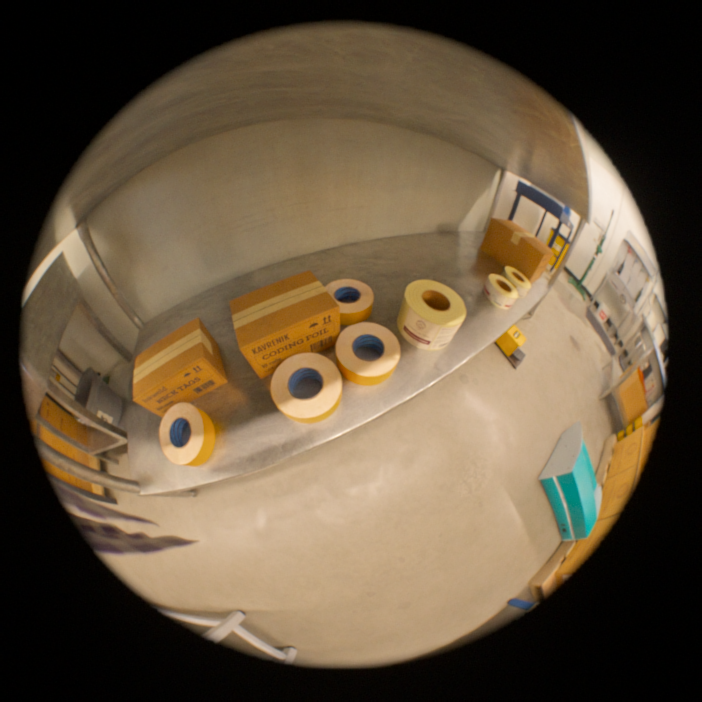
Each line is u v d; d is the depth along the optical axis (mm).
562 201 413
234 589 242
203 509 449
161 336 536
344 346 457
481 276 745
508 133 127
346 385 455
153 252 452
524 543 281
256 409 416
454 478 550
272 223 645
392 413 710
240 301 431
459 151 602
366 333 480
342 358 440
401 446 637
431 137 522
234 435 377
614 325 913
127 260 390
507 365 819
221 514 454
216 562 313
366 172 618
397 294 638
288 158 469
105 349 506
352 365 430
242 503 495
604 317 1066
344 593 297
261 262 750
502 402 708
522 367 809
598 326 1073
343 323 551
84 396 284
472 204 949
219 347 512
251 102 134
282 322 392
